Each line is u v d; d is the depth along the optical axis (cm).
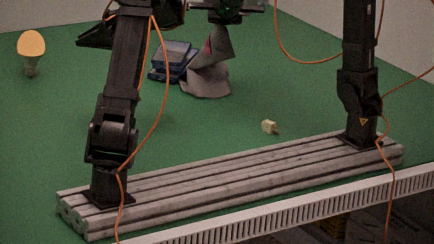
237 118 238.9
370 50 216.2
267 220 201.7
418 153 230.1
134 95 187.7
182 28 290.8
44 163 210.8
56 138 221.6
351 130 220.1
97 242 185.3
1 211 192.1
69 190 192.8
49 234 186.3
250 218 198.7
